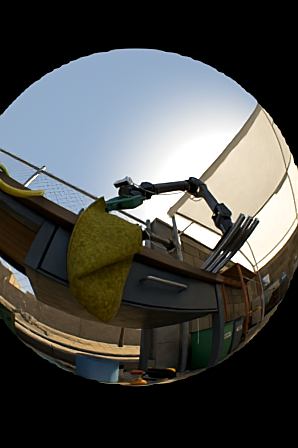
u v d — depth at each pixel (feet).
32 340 1.300
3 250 1.936
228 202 7.718
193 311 1.397
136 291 1.254
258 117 3.366
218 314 1.552
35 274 0.913
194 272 1.735
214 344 1.156
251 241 10.613
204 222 8.975
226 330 2.544
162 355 2.666
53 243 1.106
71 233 1.279
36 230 1.153
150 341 3.241
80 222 1.280
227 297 6.247
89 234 1.215
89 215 1.431
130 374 1.299
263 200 7.916
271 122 2.915
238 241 1.604
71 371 0.615
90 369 0.760
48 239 1.097
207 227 9.156
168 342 3.137
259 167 5.688
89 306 0.893
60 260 1.053
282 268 7.584
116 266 1.174
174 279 1.607
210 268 1.970
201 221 8.858
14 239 1.560
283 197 7.080
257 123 3.734
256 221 1.289
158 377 0.917
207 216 8.564
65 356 1.527
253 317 5.657
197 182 2.405
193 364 1.994
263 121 3.380
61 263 1.042
